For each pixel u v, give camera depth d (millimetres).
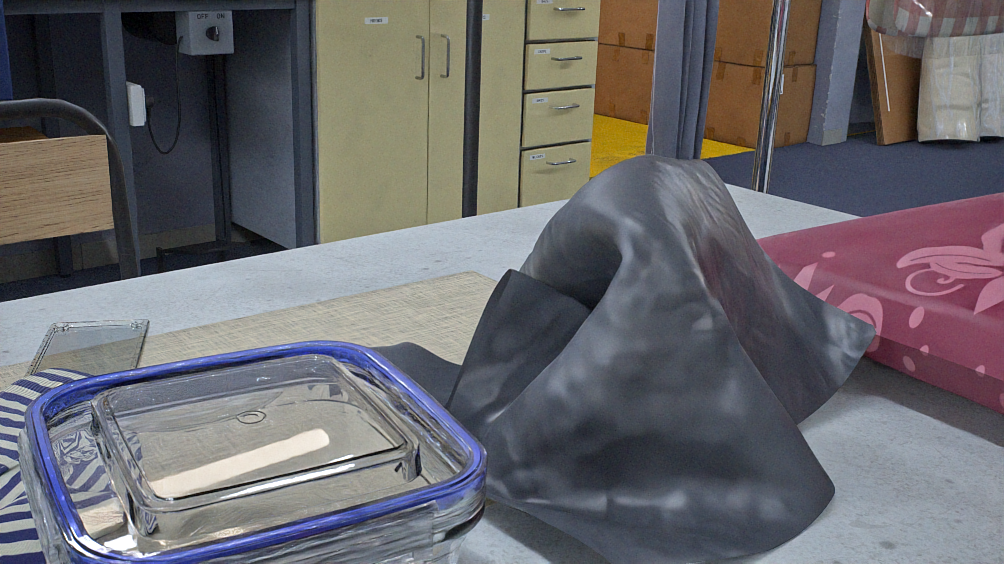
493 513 505
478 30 1411
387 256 892
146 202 3339
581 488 512
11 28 2947
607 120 6179
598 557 473
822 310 644
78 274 3204
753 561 474
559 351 571
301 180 2983
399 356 630
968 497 536
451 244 932
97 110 3162
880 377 680
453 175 3314
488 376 563
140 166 3295
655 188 535
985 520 515
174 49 3267
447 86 3206
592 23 3532
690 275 501
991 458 578
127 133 2621
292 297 786
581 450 507
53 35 3024
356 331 721
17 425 562
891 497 533
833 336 633
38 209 1266
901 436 600
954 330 588
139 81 3222
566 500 511
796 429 510
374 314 754
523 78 3446
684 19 4598
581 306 572
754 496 509
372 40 2989
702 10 4594
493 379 563
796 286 654
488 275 852
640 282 493
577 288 582
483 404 559
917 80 5907
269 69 3115
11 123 3013
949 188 4765
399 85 3090
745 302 577
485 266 875
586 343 499
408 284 819
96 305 755
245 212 3410
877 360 639
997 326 572
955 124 5587
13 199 1244
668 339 493
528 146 3491
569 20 3461
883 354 629
